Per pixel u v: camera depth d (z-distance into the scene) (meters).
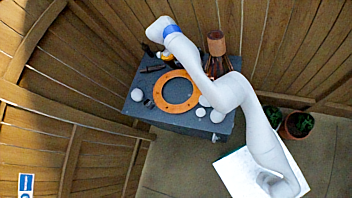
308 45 0.578
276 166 0.362
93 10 0.710
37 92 0.610
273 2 0.447
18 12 0.397
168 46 0.451
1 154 0.392
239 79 0.366
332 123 1.241
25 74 0.531
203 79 0.382
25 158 0.512
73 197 0.784
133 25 0.811
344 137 1.130
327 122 1.268
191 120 0.727
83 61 0.851
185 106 0.737
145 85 0.869
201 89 0.408
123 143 1.274
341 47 0.471
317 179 1.109
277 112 1.030
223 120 0.685
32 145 0.555
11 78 0.441
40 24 0.503
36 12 0.484
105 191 1.092
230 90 0.355
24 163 0.503
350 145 1.066
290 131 1.187
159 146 1.752
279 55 0.740
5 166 0.402
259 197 0.634
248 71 1.006
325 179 1.071
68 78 0.777
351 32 0.361
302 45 0.597
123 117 1.325
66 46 0.715
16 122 0.475
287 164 0.366
